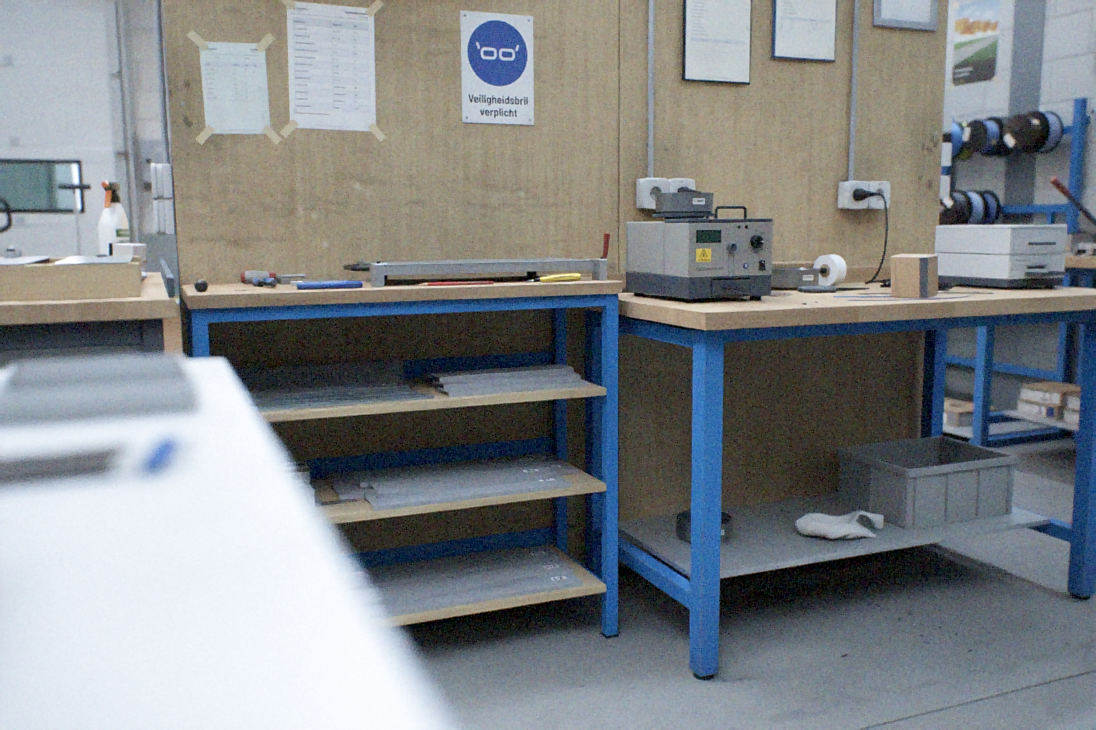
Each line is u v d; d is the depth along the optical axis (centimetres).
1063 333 460.5
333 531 252.6
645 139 272.9
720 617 257.4
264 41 231.4
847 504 285.9
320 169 240.2
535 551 261.8
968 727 200.2
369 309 212.2
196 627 31.9
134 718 25.9
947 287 261.1
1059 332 462.5
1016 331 493.2
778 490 305.3
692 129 278.2
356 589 35.5
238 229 234.6
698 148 279.7
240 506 45.7
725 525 252.1
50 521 43.6
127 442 56.1
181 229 229.7
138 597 34.5
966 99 515.1
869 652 235.7
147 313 184.7
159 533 41.7
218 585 35.6
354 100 241.2
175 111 226.1
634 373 280.7
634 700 212.7
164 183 228.0
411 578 242.5
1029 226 262.3
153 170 226.6
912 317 225.0
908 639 242.9
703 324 204.7
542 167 262.3
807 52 288.1
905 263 237.0
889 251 310.5
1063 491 375.8
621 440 281.8
